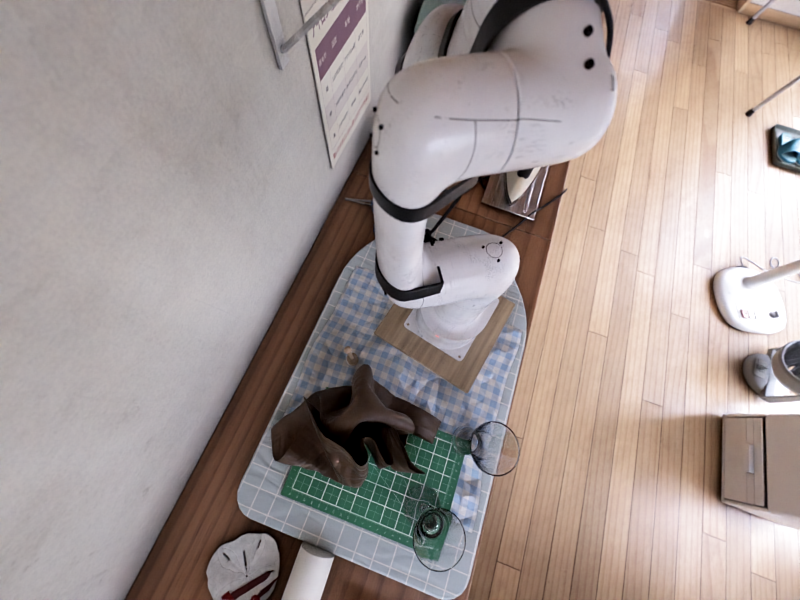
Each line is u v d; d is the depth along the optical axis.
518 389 1.409
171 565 0.535
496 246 0.395
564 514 1.264
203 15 0.299
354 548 0.532
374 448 0.494
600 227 1.715
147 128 0.286
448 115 0.209
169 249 0.356
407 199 0.250
